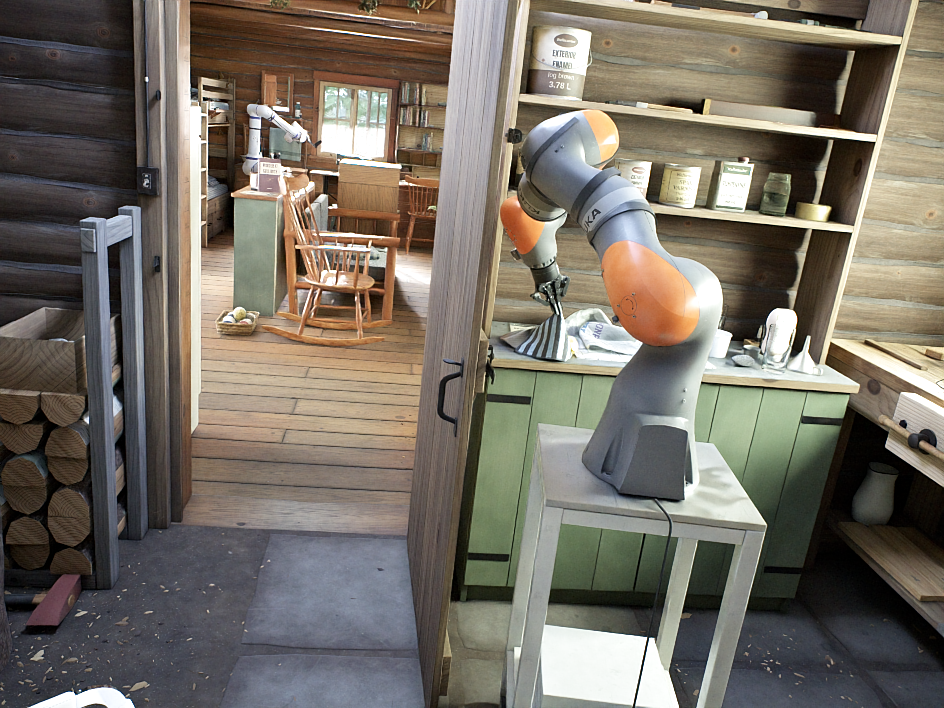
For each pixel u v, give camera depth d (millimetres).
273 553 2561
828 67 2395
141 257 2327
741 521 1389
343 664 2084
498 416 2206
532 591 1454
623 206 1472
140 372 2401
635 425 1440
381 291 5429
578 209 1530
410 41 7967
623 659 1739
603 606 2473
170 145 2294
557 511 1401
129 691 1911
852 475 2874
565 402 2211
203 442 3326
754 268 2576
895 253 2604
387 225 6813
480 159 1588
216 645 2103
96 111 2255
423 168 9058
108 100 2251
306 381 4205
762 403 2266
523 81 2328
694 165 2457
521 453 2249
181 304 2527
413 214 8404
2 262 2370
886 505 2696
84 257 1979
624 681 1669
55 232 2352
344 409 3870
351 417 3777
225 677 1995
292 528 2727
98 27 2182
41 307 2416
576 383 2195
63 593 2155
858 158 2302
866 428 2806
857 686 2226
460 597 2408
